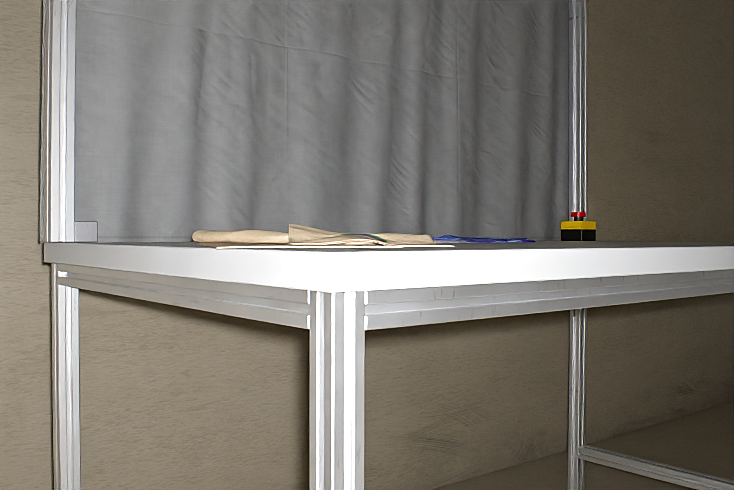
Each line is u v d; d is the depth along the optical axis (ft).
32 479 5.437
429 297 2.305
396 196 5.833
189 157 4.675
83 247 3.582
